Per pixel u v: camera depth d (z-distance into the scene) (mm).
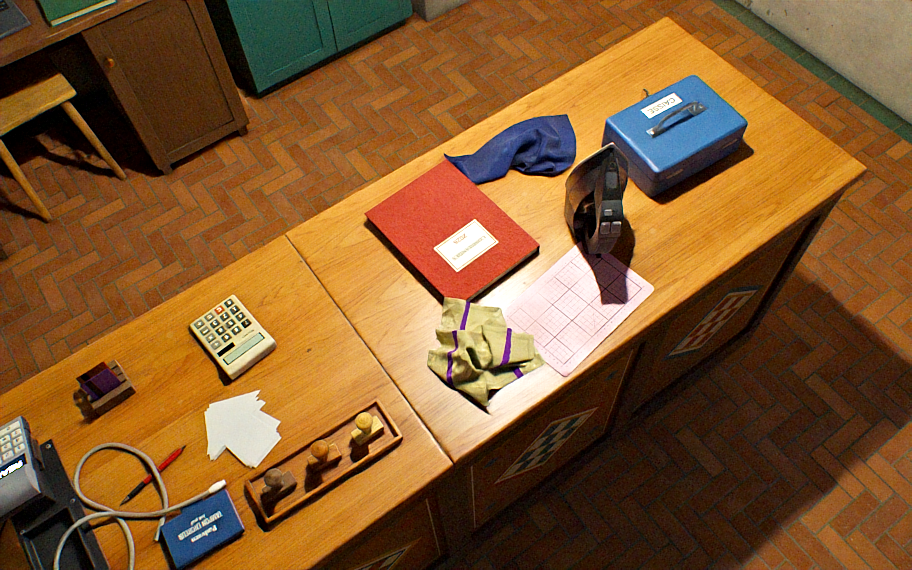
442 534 1819
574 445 2006
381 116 3051
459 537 1886
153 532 1324
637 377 1825
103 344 1519
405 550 1712
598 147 1732
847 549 2136
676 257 1573
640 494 2236
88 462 1394
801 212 1619
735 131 1629
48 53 2868
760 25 3235
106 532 1327
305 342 1504
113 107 3132
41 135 3067
